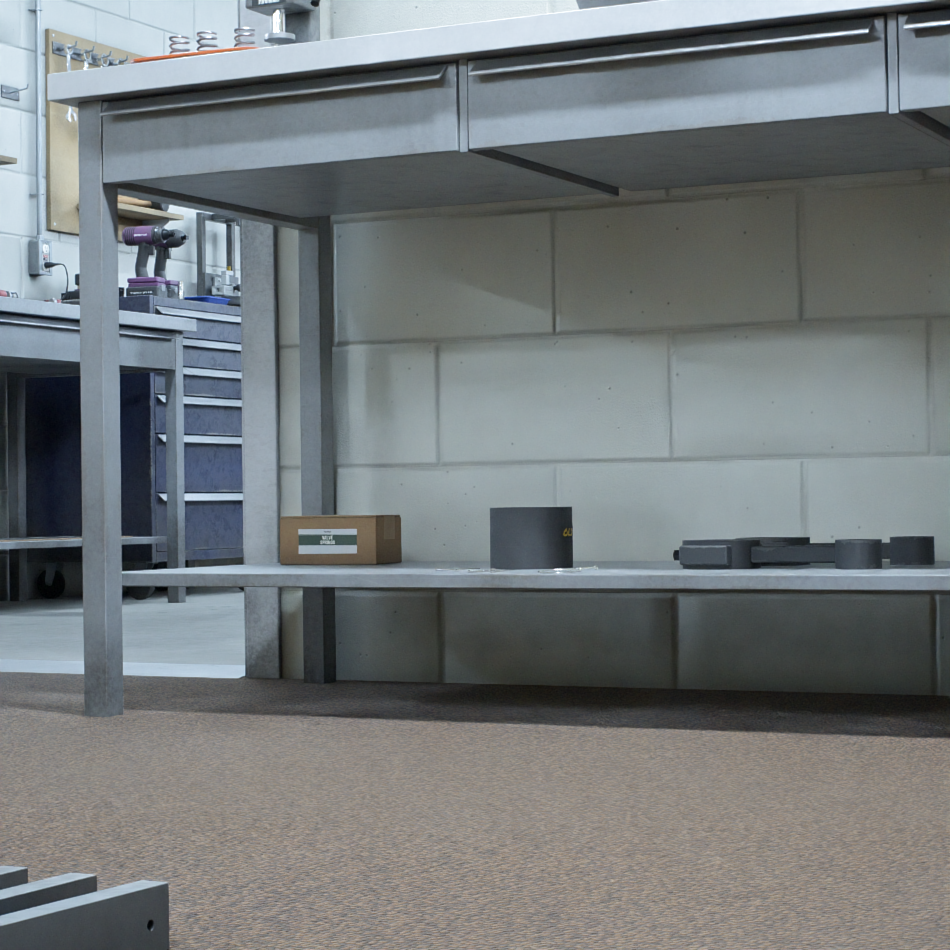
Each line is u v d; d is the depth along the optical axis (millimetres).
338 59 2924
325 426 3668
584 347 3531
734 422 3419
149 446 6971
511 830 1993
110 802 2215
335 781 2361
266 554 3774
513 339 3589
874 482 3321
